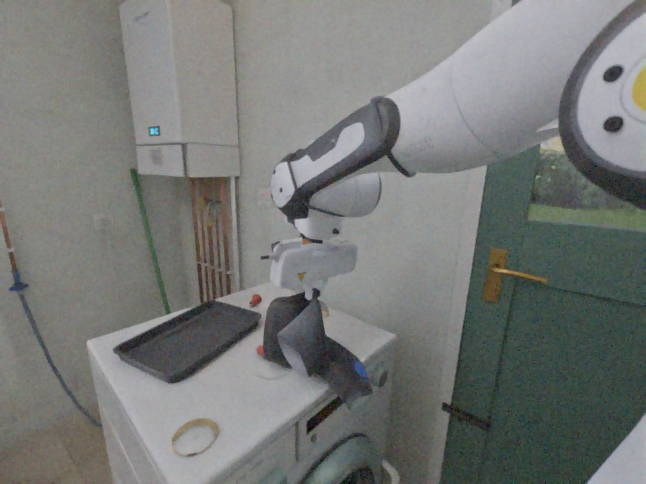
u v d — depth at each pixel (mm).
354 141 323
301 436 596
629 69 125
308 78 1131
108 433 791
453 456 1068
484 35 239
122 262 1669
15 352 1375
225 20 1262
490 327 914
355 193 464
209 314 924
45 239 1394
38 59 1280
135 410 568
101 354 730
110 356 723
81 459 1366
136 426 537
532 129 238
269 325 683
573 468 864
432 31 858
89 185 1493
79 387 1603
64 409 1565
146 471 536
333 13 1024
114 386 629
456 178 893
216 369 685
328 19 1039
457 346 985
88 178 1485
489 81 232
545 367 858
